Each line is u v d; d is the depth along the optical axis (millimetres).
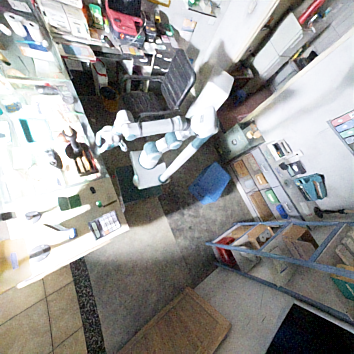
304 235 1540
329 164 1915
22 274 573
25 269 594
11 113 969
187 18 2255
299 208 1952
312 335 948
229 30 2449
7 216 662
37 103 1045
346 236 1228
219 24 2547
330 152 1877
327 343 903
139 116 1659
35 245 805
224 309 1353
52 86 1111
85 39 1564
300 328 993
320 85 1796
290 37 2950
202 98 2199
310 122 1937
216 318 1216
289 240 1443
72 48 1517
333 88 1732
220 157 2780
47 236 832
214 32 2625
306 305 1093
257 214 2510
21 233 802
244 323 1176
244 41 2298
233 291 1497
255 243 1728
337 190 1935
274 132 2291
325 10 3461
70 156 1001
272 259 1361
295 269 1422
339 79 1690
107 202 995
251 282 1510
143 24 1823
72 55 1503
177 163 869
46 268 792
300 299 1158
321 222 1423
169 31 2202
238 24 2325
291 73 4170
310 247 1299
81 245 870
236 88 3649
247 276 1565
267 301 1262
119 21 1623
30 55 1258
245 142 2259
